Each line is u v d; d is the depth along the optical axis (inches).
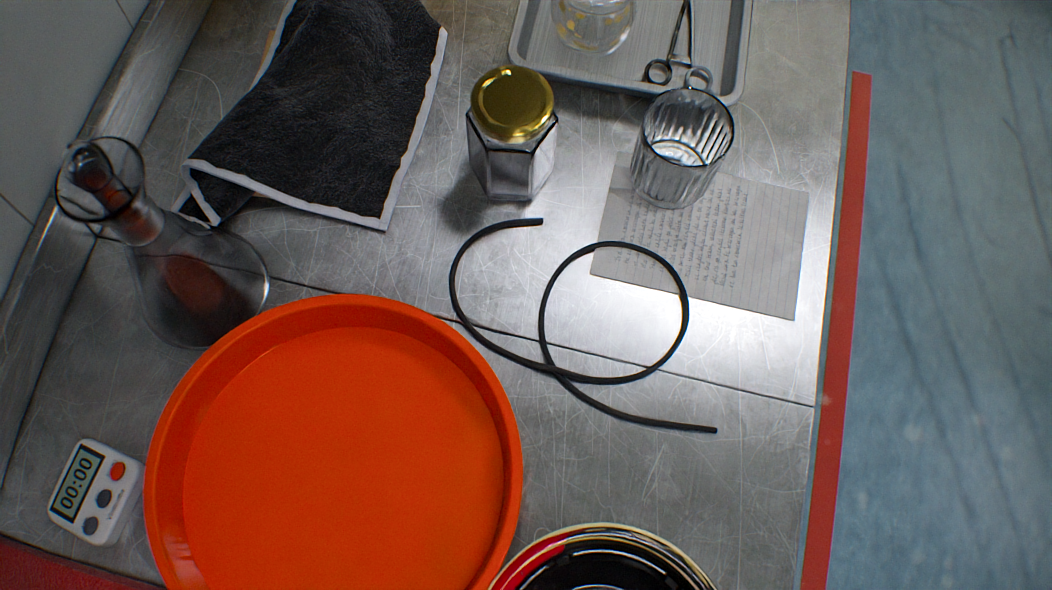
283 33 28.23
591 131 27.62
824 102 28.26
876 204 67.01
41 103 21.88
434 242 25.94
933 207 67.05
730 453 23.60
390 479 22.98
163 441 21.76
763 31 29.36
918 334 62.78
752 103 28.17
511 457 21.73
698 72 28.56
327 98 26.81
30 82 21.06
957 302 63.86
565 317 25.07
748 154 27.39
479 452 23.31
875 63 72.50
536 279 25.53
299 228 26.03
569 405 24.03
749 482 23.30
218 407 23.66
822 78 28.64
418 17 28.29
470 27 29.15
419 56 28.29
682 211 26.47
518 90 23.24
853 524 57.28
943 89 71.72
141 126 26.78
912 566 56.17
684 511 22.96
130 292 25.09
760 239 26.14
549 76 27.93
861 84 71.52
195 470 22.96
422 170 26.92
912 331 62.86
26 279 22.35
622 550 21.24
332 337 24.53
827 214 26.60
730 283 25.55
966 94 71.65
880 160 68.62
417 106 27.59
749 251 25.98
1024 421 60.23
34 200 22.75
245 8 29.31
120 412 23.67
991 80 72.46
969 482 58.45
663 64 28.41
